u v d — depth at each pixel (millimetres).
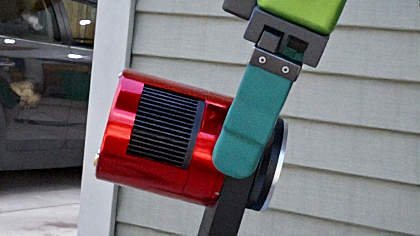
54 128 6278
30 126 6070
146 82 604
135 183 607
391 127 2081
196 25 2371
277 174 601
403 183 2081
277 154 602
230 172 580
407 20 2061
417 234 2052
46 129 6212
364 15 2116
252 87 560
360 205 2130
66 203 6158
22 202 6028
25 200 6116
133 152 594
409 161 2066
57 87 6222
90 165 2510
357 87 2137
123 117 586
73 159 6552
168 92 606
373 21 2103
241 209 609
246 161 576
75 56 6374
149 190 613
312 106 2189
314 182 2197
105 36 2479
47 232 5147
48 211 5797
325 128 2181
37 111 6108
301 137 2211
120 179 606
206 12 2341
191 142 592
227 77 2321
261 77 558
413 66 2057
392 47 2088
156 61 2439
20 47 5928
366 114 2116
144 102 594
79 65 6390
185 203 2393
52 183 6985
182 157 592
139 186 610
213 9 2331
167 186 603
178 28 2399
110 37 2470
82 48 6478
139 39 2459
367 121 2113
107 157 592
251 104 564
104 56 2481
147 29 2450
